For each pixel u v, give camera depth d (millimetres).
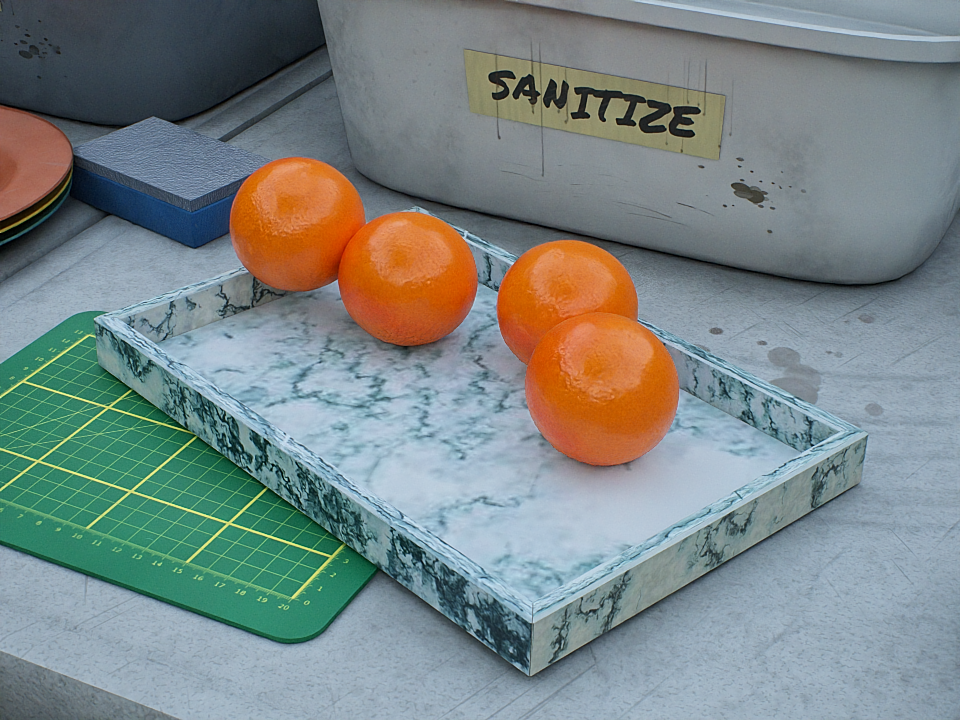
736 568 697
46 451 760
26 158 969
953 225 974
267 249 812
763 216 892
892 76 824
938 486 749
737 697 630
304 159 832
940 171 870
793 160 866
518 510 713
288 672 640
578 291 770
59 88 1072
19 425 778
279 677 637
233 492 734
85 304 882
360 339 836
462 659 647
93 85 1060
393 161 983
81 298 888
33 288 899
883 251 889
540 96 909
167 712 623
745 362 839
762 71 845
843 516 729
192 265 921
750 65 845
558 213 949
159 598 674
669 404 723
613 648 653
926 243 907
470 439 760
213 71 1086
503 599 629
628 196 922
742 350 849
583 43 880
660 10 840
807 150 860
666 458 750
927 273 922
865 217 875
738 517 689
